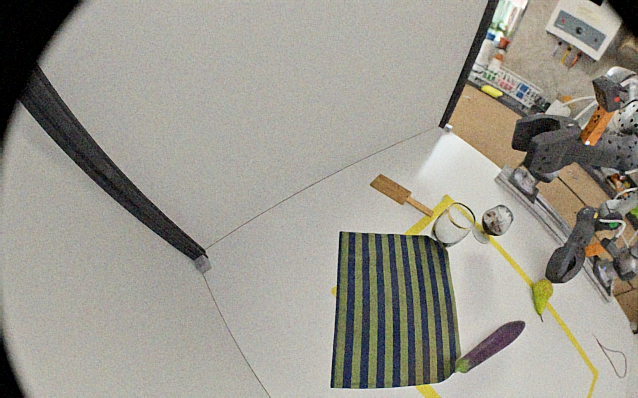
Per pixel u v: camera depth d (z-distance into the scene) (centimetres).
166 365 14.2
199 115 22.6
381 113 49.3
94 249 12.0
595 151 18.0
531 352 34.2
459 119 107.2
